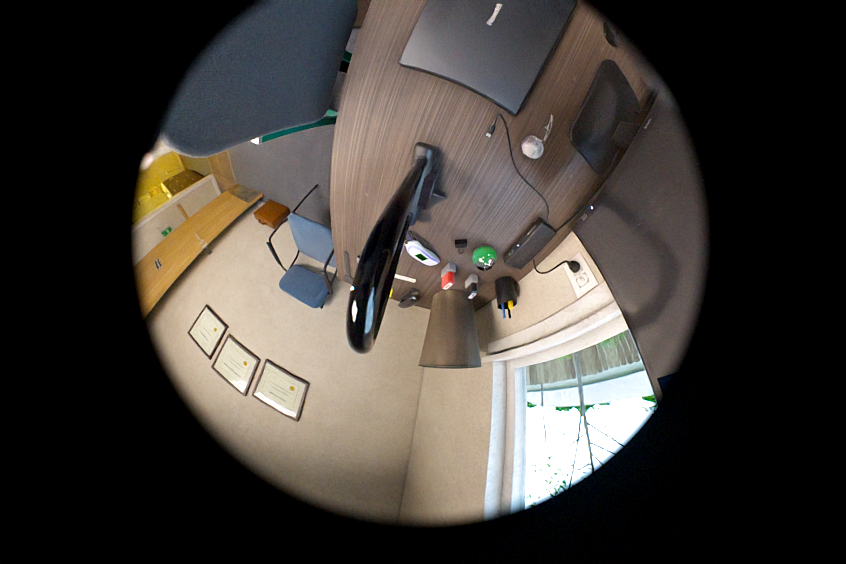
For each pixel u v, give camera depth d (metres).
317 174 1.097
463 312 0.492
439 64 0.146
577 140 0.172
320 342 0.809
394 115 0.235
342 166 0.316
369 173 0.324
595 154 0.171
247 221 1.113
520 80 0.135
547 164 0.239
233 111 0.080
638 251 0.075
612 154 0.149
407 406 0.663
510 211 0.335
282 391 0.414
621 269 0.098
